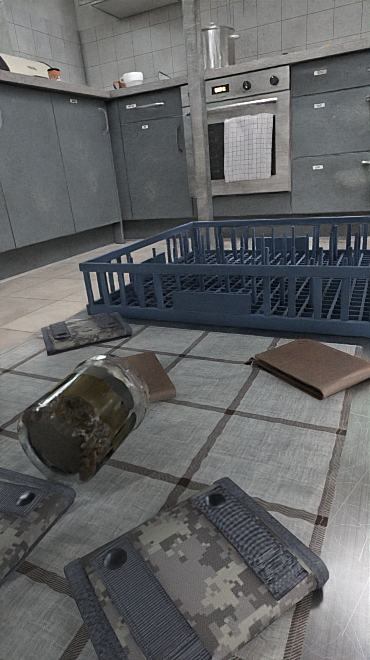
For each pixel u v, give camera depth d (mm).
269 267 591
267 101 2049
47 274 2095
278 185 2228
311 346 525
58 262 2340
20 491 313
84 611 228
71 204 2306
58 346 604
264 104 2114
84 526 305
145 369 506
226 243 2462
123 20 2866
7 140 1898
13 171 1941
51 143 2137
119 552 252
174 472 351
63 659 222
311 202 2226
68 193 2281
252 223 1074
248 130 2179
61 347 605
